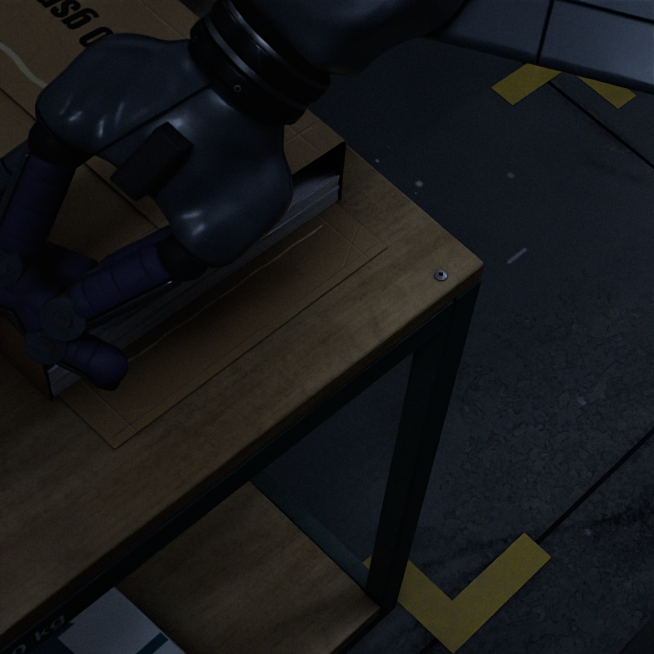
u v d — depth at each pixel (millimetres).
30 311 589
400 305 788
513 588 1544
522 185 1876
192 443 710
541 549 1579
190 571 1229
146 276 584
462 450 1627
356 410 1624
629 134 1976
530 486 1622
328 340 764
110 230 706
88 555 665
